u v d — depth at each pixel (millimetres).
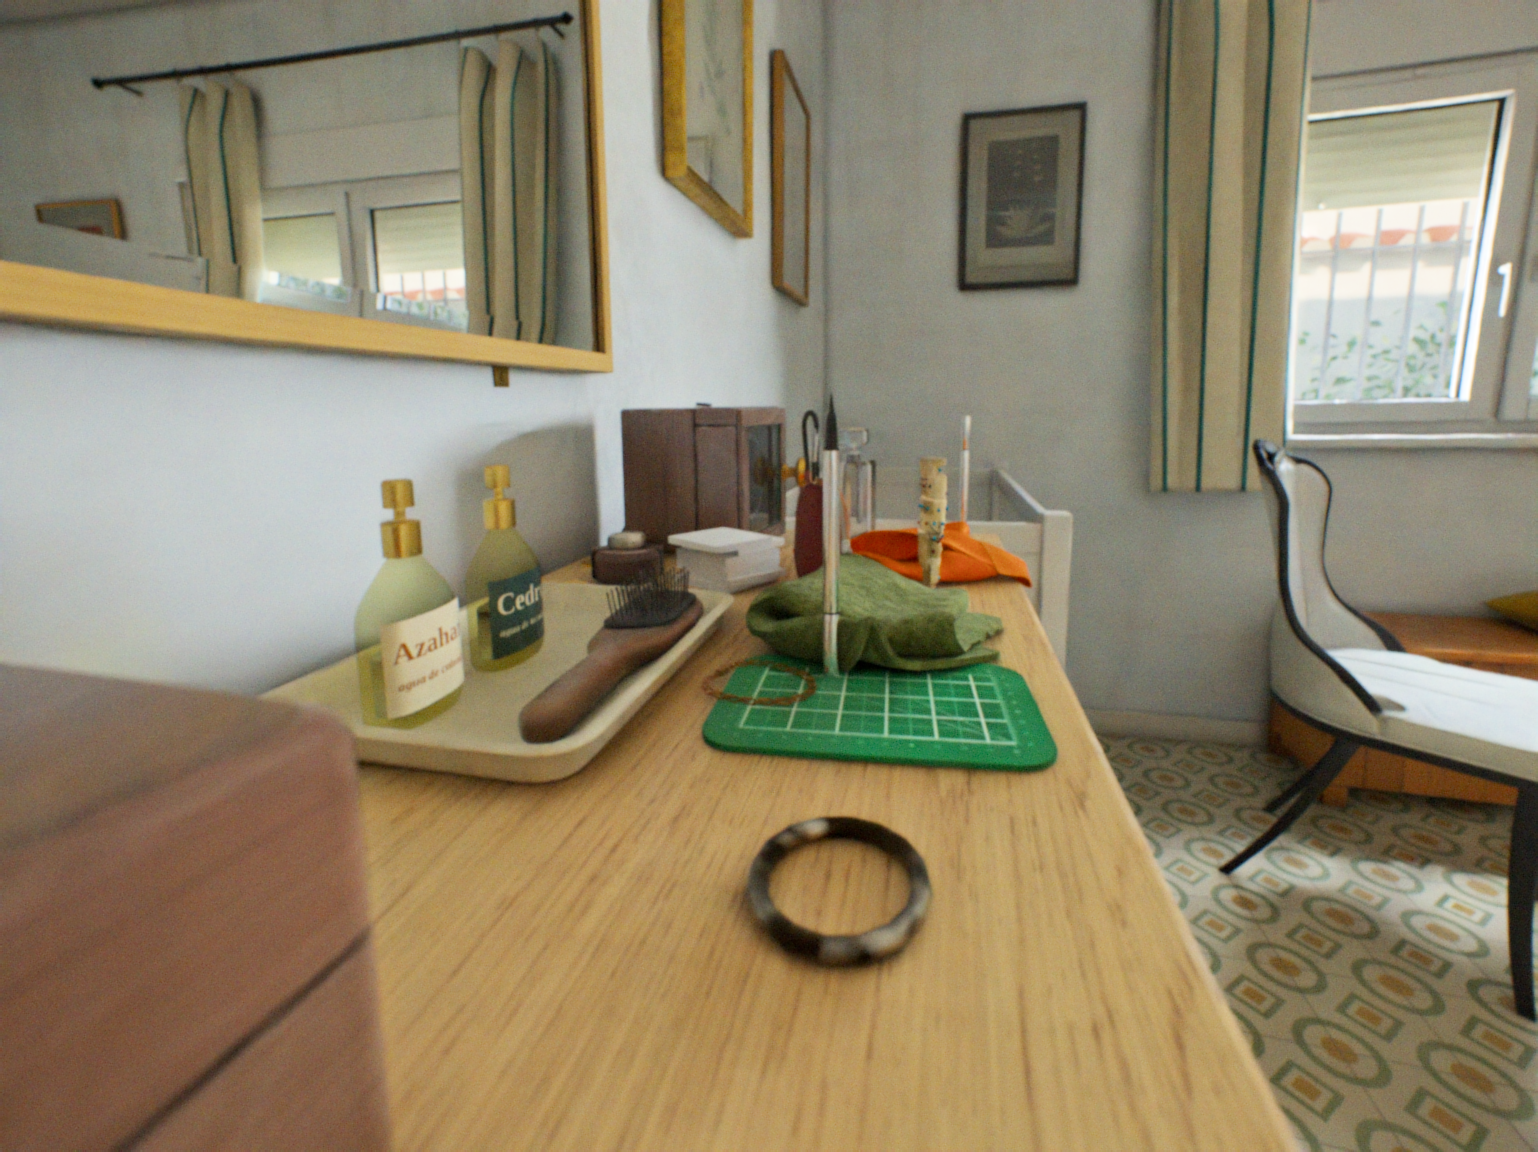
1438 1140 1187
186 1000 105
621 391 947
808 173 2099
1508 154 2113
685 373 1189
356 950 134
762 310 1708
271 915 117
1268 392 2224
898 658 426
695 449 778
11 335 321
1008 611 580
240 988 112
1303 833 1998
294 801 120
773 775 328
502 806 304
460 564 628
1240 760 2407
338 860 129
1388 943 1599
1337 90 2180
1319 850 1923
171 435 386
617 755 348
